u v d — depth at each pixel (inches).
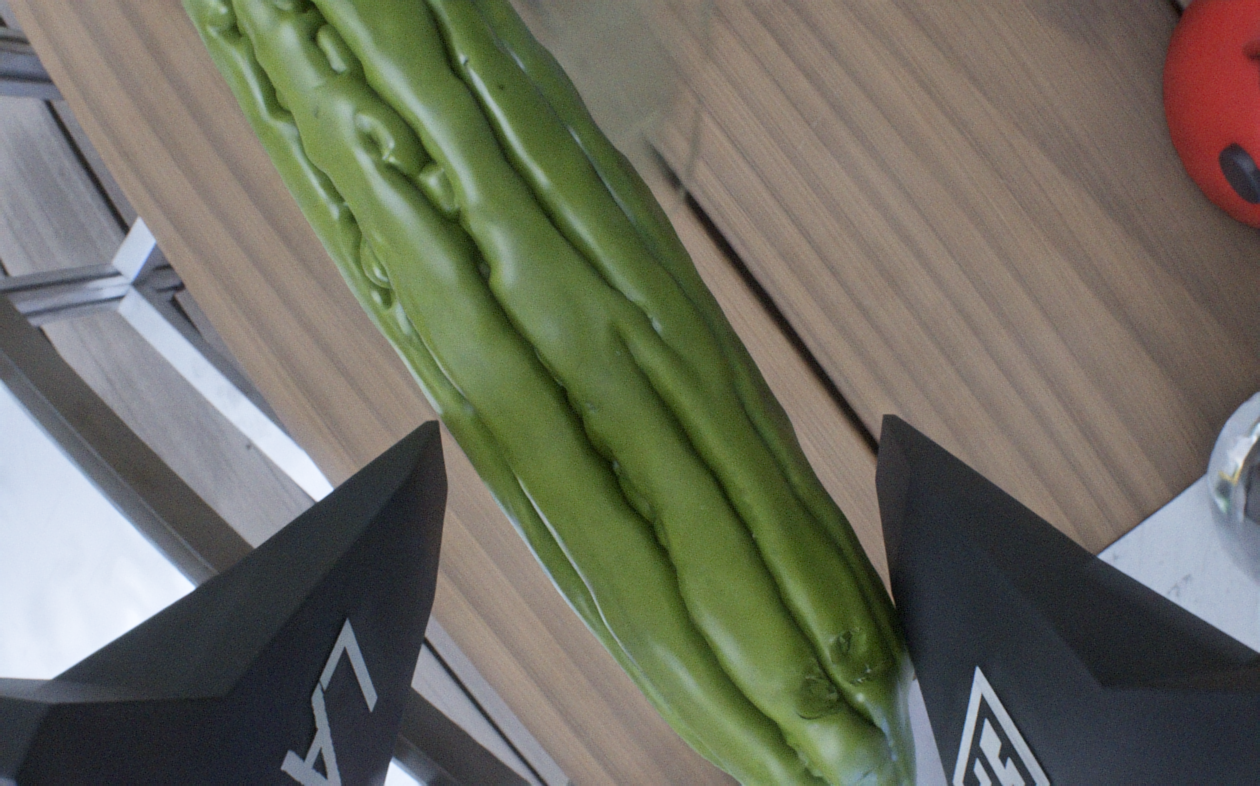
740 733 4.17
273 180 11.23
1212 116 8.46
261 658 3.06
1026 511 3.88
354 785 3.80
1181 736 2.38
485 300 4.22
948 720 4.04
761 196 10.54
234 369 43.85
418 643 4.51
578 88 10.59
